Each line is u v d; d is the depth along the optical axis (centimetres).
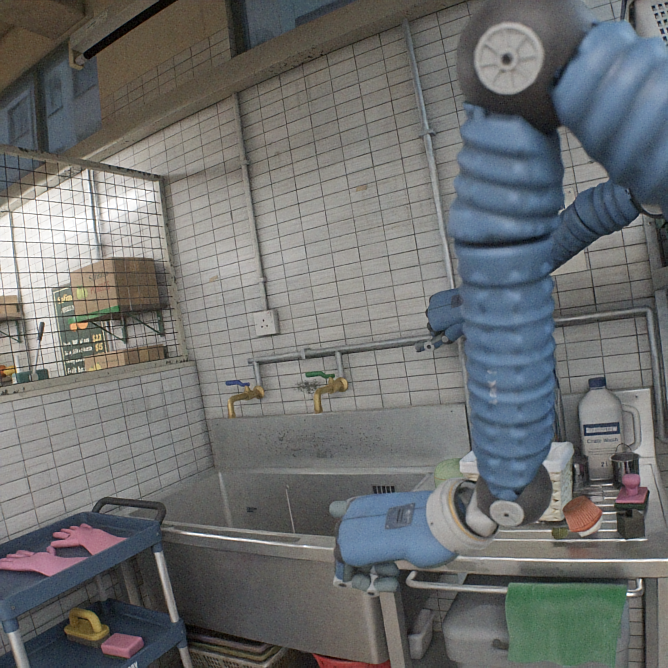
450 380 159.8
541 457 47.4
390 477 163.2
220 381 202.5
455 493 56.1
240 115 185.0
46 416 146.3
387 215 163.2
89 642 127.9
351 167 167.0
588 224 84.5
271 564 127.9
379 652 117.9
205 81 181.8
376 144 162.1
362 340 172.1
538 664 101.5
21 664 91.8
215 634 174.7
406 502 63.2
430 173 152.0
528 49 29.9
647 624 133.0
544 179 35.2
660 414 129.1
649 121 27.9
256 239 185.6
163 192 205.9
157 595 152.7
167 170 204.4
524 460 47.1
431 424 161.9
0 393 137.4
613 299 135.5
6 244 268.9
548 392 44.6
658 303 128.7
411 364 165.1
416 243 159.9
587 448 125.6
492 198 36.6
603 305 136.9
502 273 39.6
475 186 37.4
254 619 134.3
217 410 205.0
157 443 184.3
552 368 44.3
